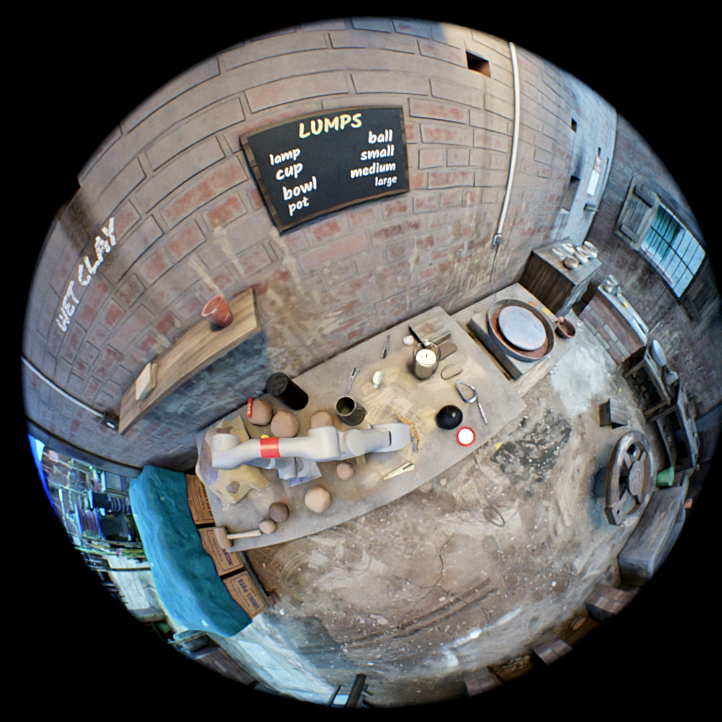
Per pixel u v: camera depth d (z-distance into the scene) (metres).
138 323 0.361
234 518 0.641
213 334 0.464
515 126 0.304
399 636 0.596
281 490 0.709
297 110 0.198
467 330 1.164
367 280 0.756
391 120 0.283
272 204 0.377
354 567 1.025
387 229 0.608
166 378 0.419
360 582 0.950
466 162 0.459
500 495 1.158
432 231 0.690
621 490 0.648
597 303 1.428
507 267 1.136
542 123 0.260
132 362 0.414
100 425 0.386
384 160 0.389
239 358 0.728
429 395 0.843
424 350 0.817
